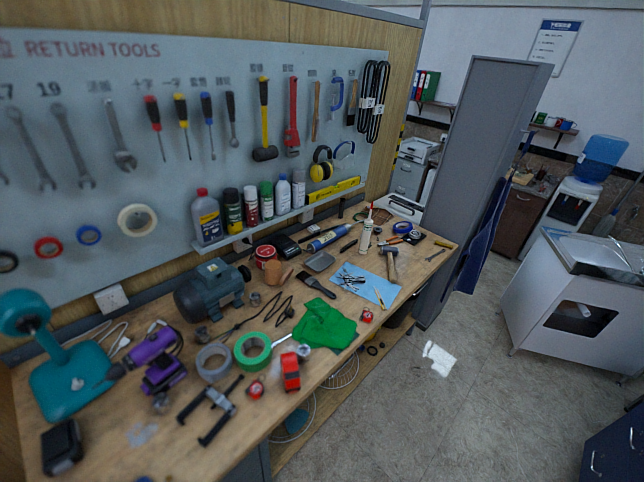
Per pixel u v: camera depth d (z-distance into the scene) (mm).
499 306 2324
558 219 2628
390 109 1809
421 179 3400
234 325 1070
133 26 753
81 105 734
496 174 1454
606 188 2603
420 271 1438
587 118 2537
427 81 3174
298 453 1470
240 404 857
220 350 967
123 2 717
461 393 1795
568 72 2514
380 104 1605
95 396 826
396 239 1662
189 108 932
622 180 2505
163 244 1081
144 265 1063
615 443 1255
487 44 2858
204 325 1080
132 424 788
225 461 736
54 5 634
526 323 1898
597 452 1295
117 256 976
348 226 1642
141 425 788
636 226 2546
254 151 1155
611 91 2367
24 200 734
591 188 2413
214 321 1088
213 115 999
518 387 1850
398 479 1406
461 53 3048
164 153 939
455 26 2993
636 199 2483
